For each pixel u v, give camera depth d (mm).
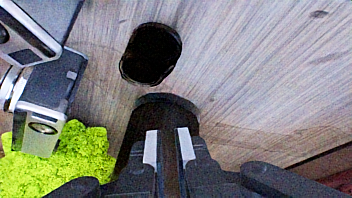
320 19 187
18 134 246
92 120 359
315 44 206
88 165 344
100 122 361
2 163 331
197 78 257
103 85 287
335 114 279
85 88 296
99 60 253
